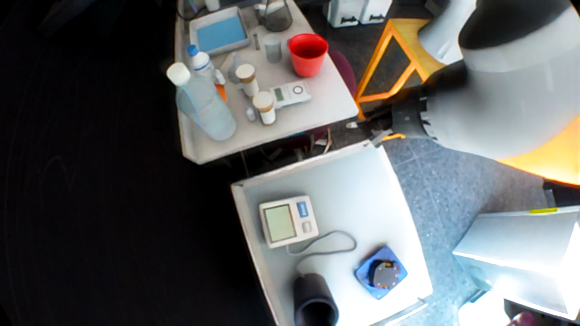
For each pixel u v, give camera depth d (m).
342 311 0.413
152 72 0.369
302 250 0.444
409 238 0.453
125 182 0.225
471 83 0.116
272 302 0.425
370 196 0.485
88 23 0.166
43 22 0.093
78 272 0.113
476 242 1.048
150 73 0.359
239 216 0.436
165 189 0.324
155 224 0.263
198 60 0.464
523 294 0.629
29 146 0.094
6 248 0.056
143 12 0.345
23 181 0.084
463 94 0.129
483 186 1.328
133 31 0.300
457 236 1.238
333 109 0.526
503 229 0.900
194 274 0.311
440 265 1.190
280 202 0.435
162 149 0.352
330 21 1.727
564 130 0.056
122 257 0.176
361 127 0.327
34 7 0.081
